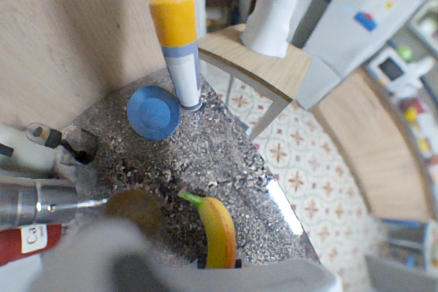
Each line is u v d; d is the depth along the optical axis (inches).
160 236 5.36
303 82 46.39
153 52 8.78
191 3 2.53
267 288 2.04
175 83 5.78
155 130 7.45
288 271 2.53
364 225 32.28
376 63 18.75
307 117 53.57
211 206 5.15
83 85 6.87
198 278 2.72
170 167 6.85
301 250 5.16
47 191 3.44
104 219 3.02
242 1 61.77
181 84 5.75
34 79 3.30
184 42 3.65
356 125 33.04
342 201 37.91
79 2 2.44
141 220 3.54
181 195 5.80
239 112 51.33
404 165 16.45
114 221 2.97
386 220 26.29
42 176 4.91
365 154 32.20
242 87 57.33
